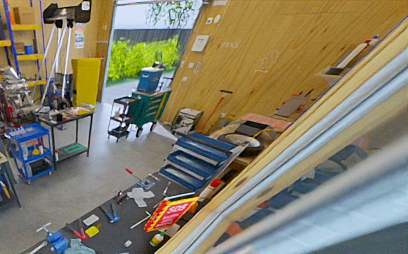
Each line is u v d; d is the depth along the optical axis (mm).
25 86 3544
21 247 2202
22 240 2275
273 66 3137
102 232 1187
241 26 3177
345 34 2524
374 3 2285
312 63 2835
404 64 428
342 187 133
